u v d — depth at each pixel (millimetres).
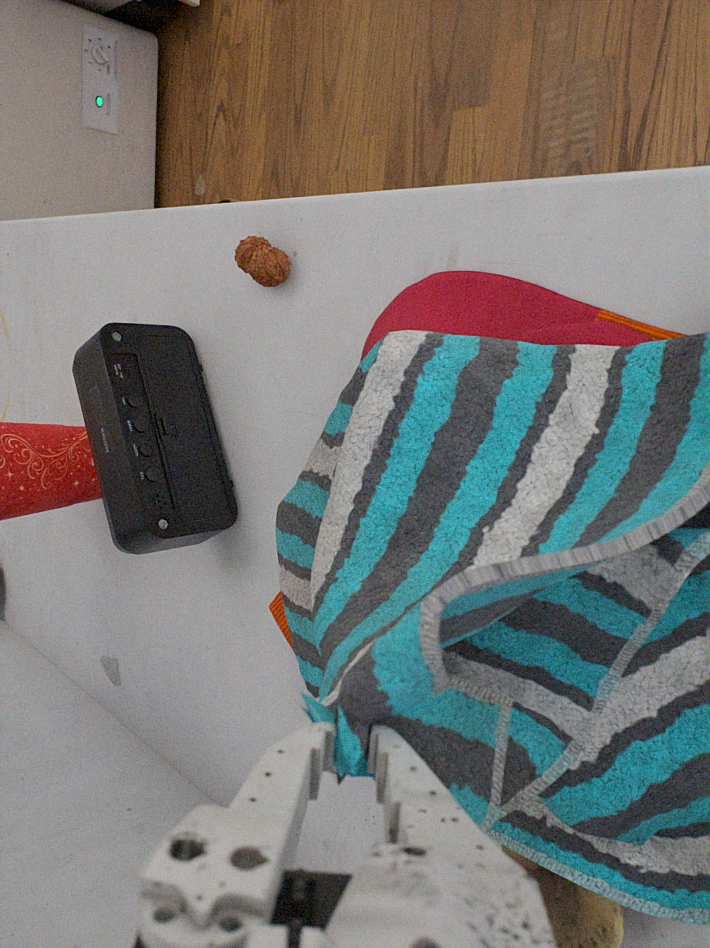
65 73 1199
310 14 1061
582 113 793
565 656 247
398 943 104
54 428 500
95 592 573
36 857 420
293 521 344
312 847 414
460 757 210
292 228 378
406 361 264
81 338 551
